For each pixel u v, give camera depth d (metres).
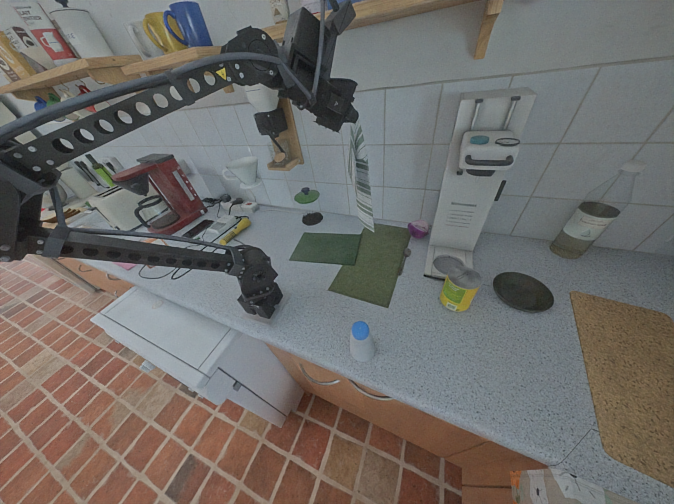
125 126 0.300
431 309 0.586
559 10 0.428
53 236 0.321
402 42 0.546
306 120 0.770
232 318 0.648
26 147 0.265
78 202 1.480
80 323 1.890
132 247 0.384
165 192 1.091
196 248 0.947
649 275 0.577
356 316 0.599
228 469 1.062
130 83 0.271
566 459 0.355
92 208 1.025
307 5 0.503
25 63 1.007
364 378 0.485
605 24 0.419
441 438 0.682
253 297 0.550
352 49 0.595
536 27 0.452
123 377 1.478
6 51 0.978
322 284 0.701
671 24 0.393
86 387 1.459
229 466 1.069
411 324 0.562
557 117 0.520
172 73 0.291
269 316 0.608
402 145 0.699
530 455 0.376
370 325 0.574
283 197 1.077
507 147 0.391
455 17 0.486
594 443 0.364
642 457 0.344
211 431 1.186
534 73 0.490
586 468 0.346
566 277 0.604
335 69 0.641
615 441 0.361
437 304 0.594
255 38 0.312
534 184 0.627
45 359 1.665
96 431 1.258
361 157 0.510
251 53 0.297
